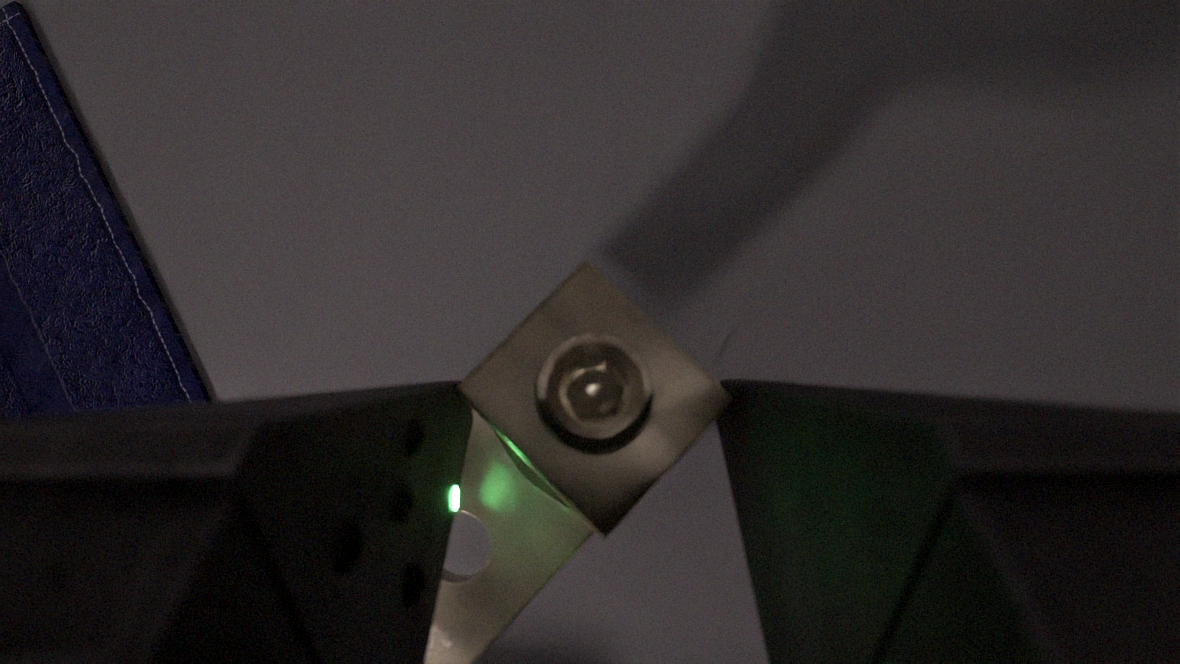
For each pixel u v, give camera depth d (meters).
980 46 0.286
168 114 0.296
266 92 0.295
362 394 0.094
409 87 0.293
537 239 0.288
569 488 0.124
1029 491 0.050
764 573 0.107
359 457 0.077
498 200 0.289
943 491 0.052
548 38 0.292
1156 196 0.281
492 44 0.293
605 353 0.122
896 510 0.060
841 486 0.073
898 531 0.059
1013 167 0.284
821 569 0.080
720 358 0.284
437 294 0.288
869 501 0.066
